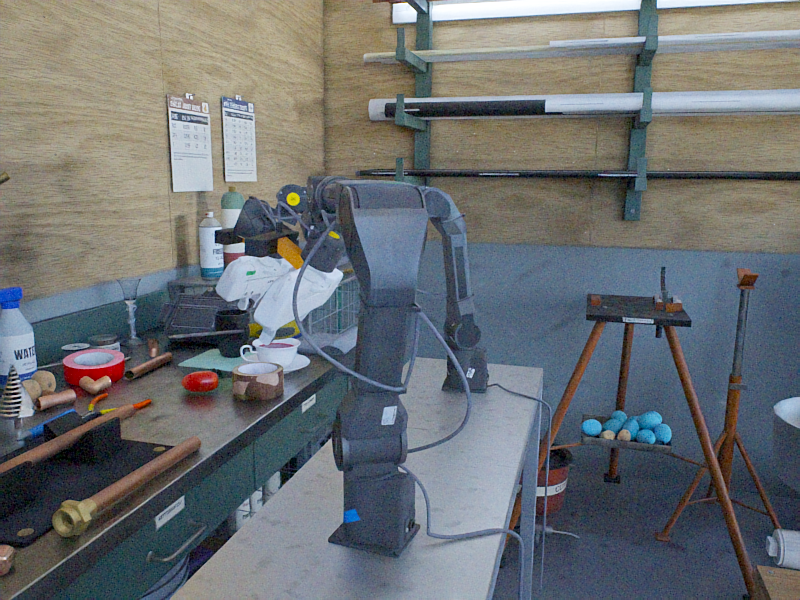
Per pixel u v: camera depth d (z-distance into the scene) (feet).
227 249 6.821
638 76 8.518
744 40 7.584
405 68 9.518
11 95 4.626
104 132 5.527
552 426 7.403
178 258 6.640
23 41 4.694
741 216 8.650
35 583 2.325
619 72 8.746
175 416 3.927
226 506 3.844
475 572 2.463
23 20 4.683
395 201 2.242
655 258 9.036
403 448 2.590
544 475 8.384
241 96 7.494
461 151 9.508
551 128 9.110
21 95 4.706
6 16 4.547
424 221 2.247
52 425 3.270
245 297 4.279
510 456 3.498
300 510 2.908
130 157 5.857
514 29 9.013
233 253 6.821
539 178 9.274
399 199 2.249
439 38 9.310
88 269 5.447
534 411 4.474
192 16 6.613
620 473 9.706
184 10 6.480
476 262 9.737
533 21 8.928
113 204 5.685
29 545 2.546
